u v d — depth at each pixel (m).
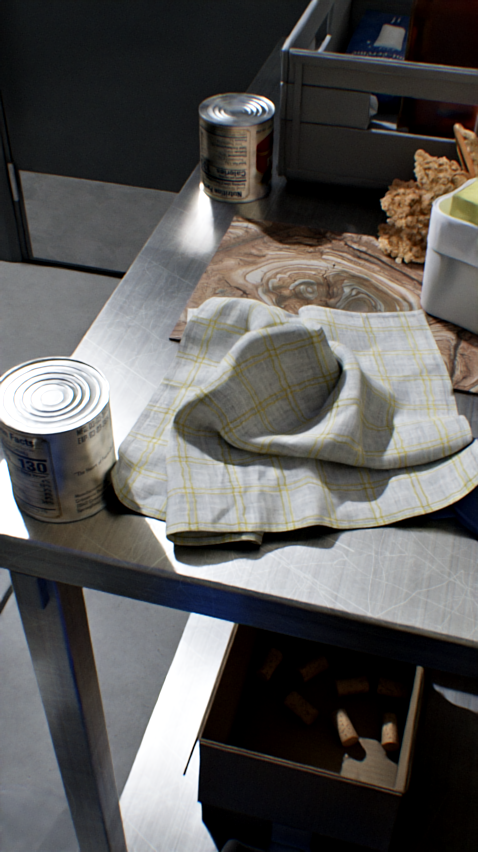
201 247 0.948
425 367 0.803
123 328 0.846
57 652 0.769
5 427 0.623
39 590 0.697
